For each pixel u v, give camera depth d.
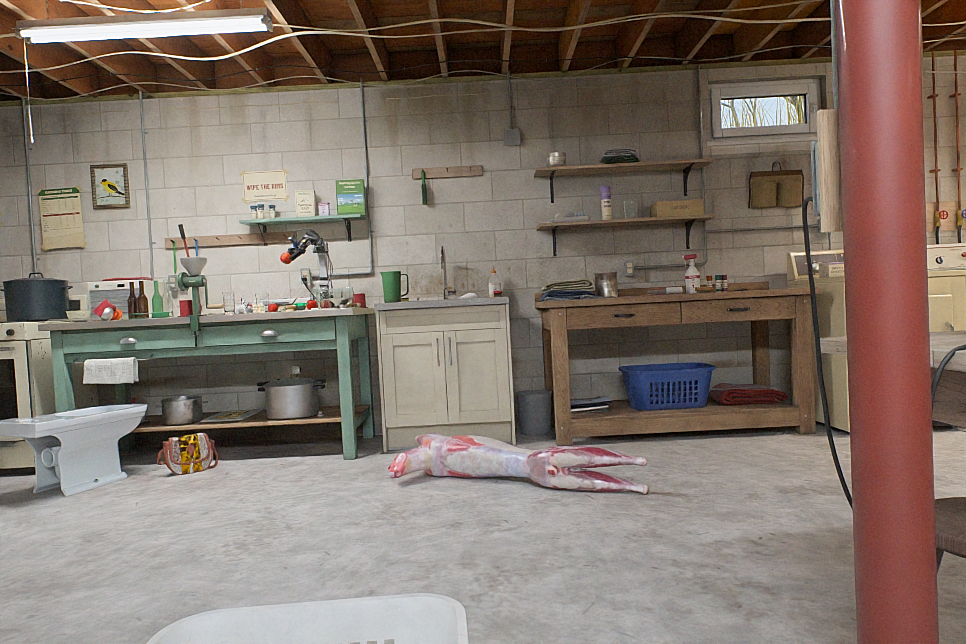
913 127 0.758
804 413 3.810
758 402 3.996
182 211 4.438
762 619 1.680
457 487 3.070
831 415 3.852
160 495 3.206
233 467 3.732
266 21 3.170
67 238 4.421
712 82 4.447
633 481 3.016
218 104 4.417
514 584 1.969
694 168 4.410
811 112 4.458
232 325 3.739
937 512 1.125
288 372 4.473
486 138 4.419
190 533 2.604
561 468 2.914
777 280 4.447
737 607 1.751
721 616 1.707
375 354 4.468
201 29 3.235
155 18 3.177
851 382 0.814
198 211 4.439
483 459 3.112
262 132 4.420
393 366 3.906
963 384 0.965
